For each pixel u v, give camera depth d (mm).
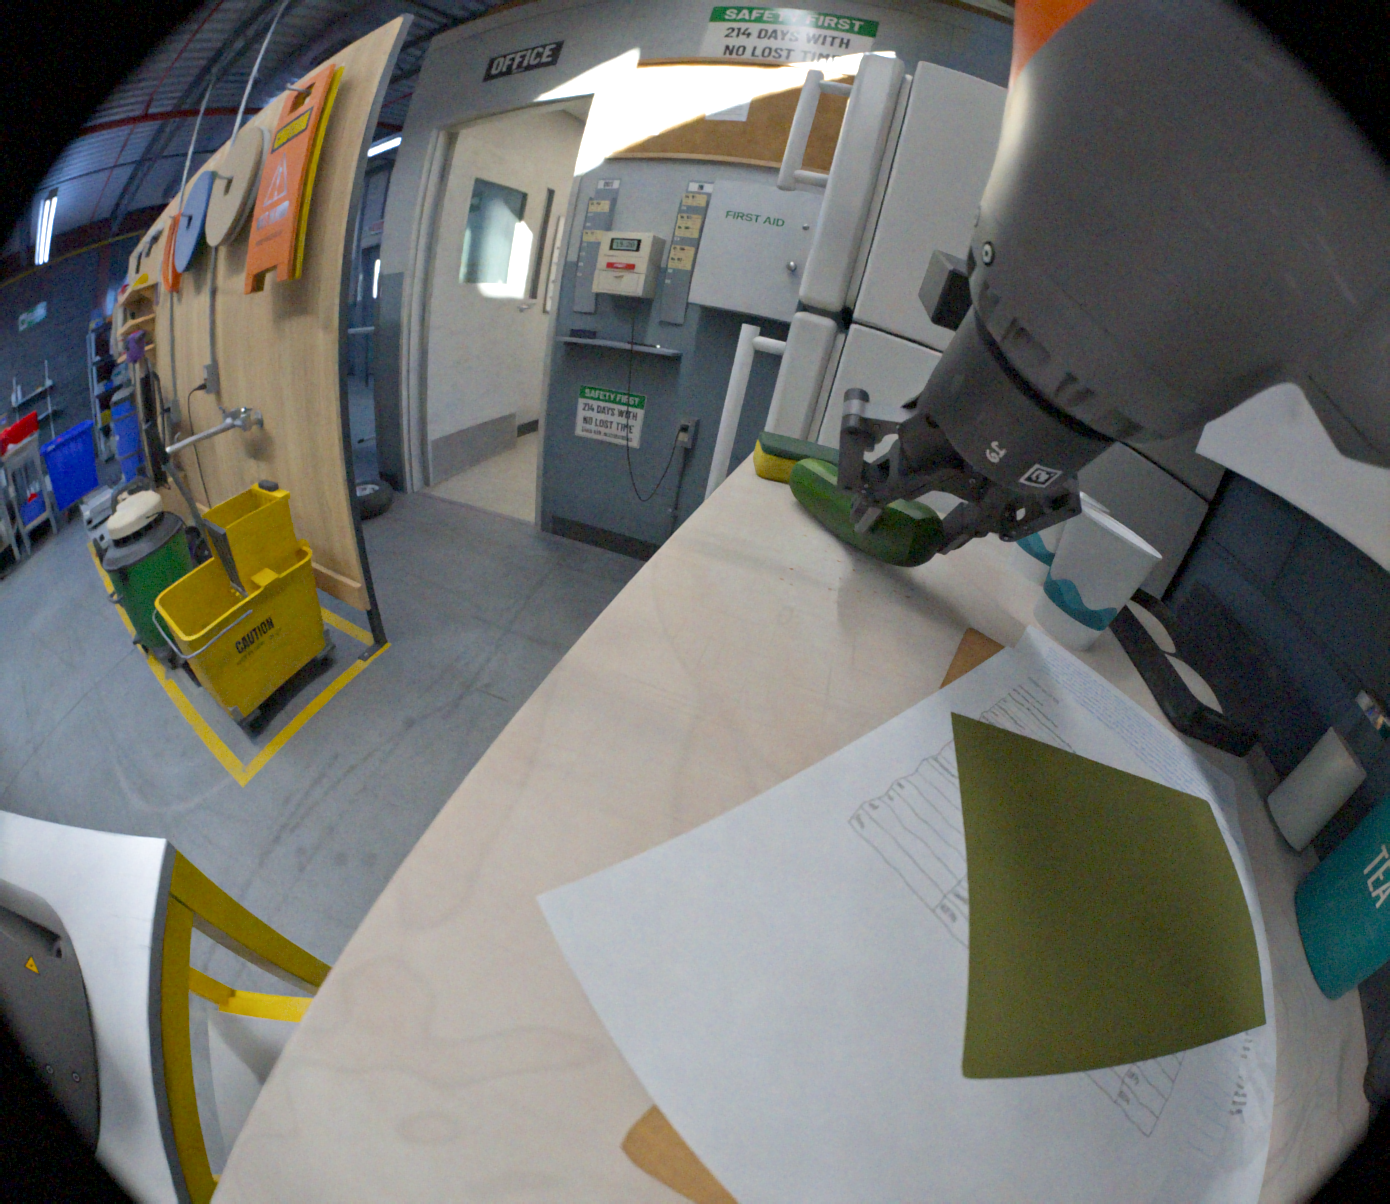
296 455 952
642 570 246
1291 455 127
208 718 858
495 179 1547
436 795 989
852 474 225
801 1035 85
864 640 236
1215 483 363
